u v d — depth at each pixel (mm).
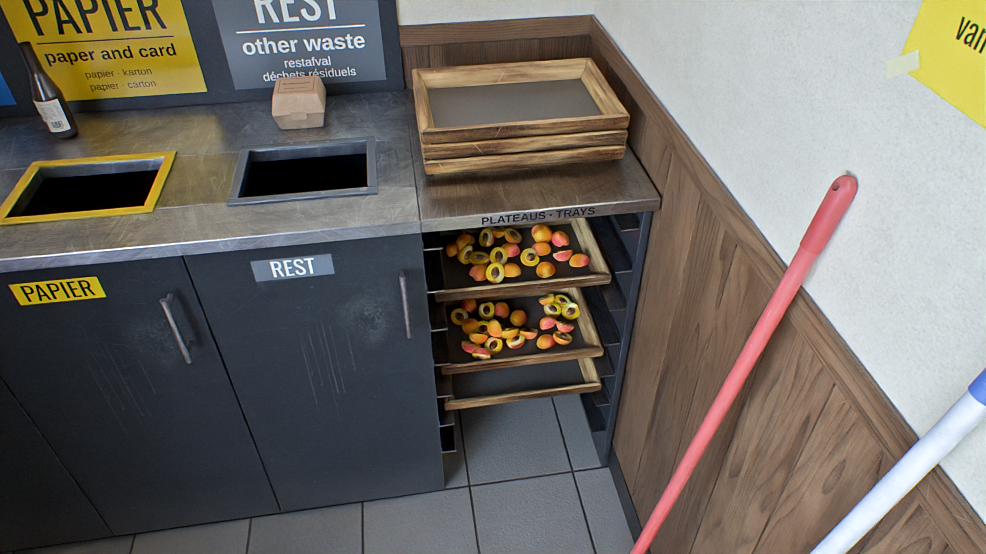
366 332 1442
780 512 1002
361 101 1649
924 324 676
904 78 669
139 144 1487
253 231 1241
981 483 626
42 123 1562
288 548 1770
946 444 601
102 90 1570
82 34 1486
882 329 739
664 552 1552
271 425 1584
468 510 1853
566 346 1779
